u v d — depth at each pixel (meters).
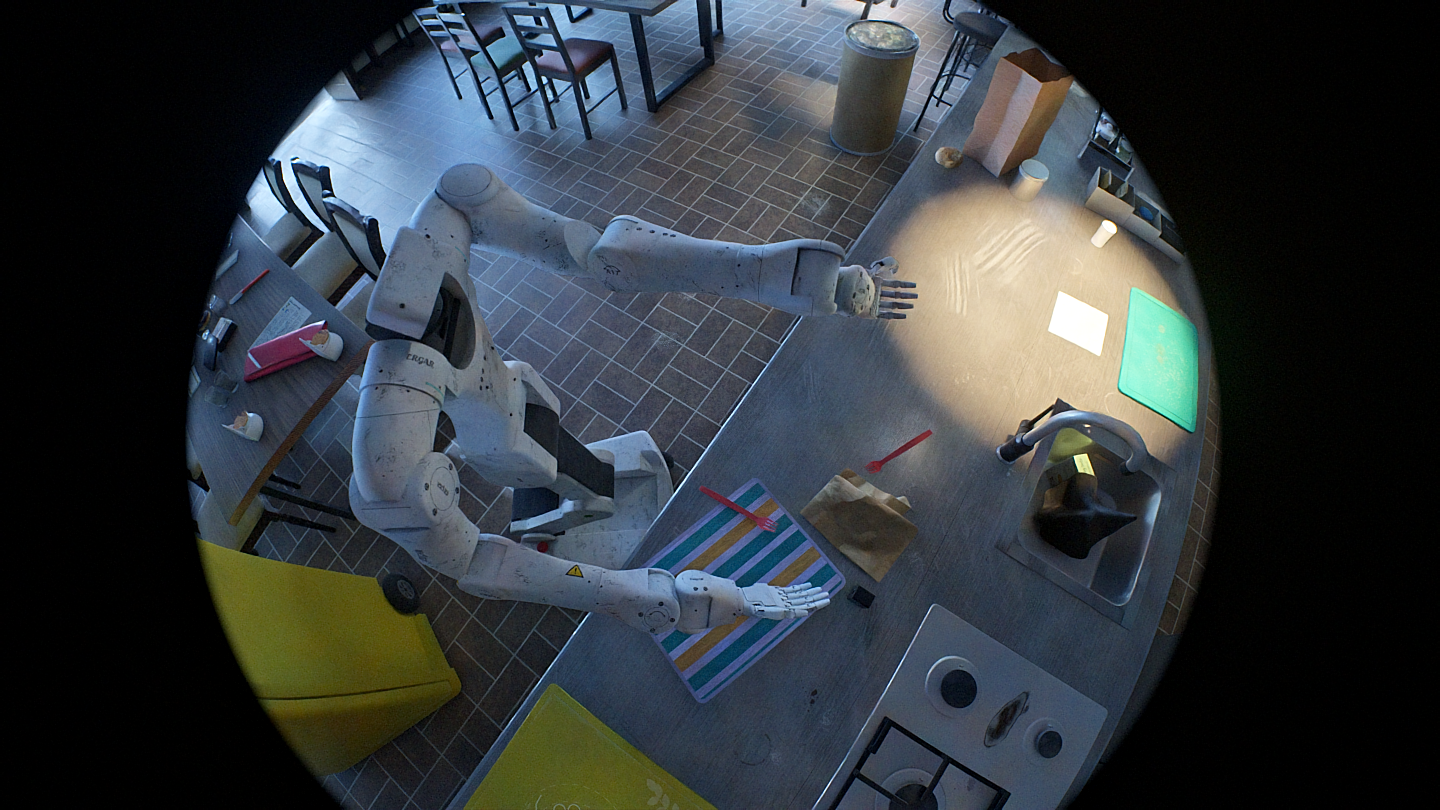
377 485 0.486
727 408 2.128
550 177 2.835
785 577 0.961
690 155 2.788
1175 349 1.060
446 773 1.651
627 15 3.633
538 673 1.777
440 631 1.866
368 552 2.022
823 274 0.620
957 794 0.776
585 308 2.412
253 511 1.638
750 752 0.850
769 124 2.845
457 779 1.641
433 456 0.535
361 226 1.560
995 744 0.802
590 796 0.835
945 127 1.438
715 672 0.906
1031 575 0.917
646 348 2.287
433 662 1.716
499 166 2.940
